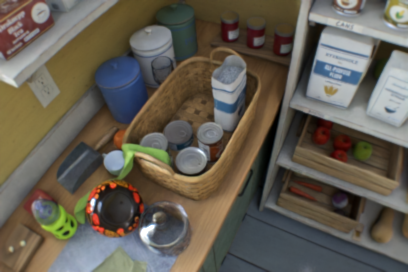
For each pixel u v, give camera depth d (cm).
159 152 72.3
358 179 106.1
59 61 79.6
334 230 144.2
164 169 65.9
